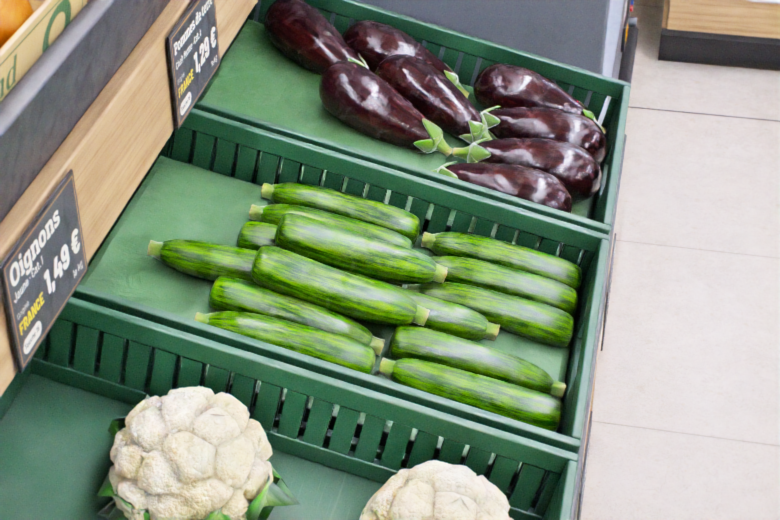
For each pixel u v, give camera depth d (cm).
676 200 324.5
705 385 271.9
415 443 150.9
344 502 151.8
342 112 197.5
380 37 209.6
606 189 191.3
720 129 350.4
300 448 154.5
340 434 152.4
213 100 198.9
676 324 287.3
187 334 149.3
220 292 162.2
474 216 190.8
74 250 127.2
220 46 165.1
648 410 266.1
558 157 194.5
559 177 194.4
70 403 154.3
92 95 132.7
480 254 179.6
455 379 158.1
